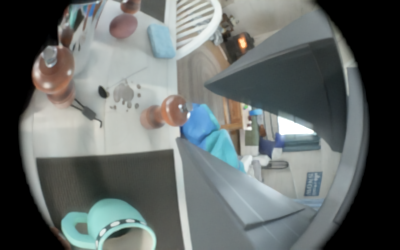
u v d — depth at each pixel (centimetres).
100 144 17.2
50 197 8.1
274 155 258.2
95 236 7.3
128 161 20.7
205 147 32.9
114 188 17.6
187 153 5.5
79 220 9.2
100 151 17.0
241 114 157.7
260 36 249.5
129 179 20.3
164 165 27.1
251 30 267.8
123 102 21.2
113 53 19.1
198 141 36.7
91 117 15.6
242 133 257.9
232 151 31.6
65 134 12.4
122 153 20.1
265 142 242.0
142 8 23.3
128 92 22.1
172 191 27.8
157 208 23.7
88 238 6.6
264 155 241.8
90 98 16.1
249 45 262.4
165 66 30.1
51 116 10.5
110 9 16.3
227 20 214.1
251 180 5.8
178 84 138.2
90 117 15.4
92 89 16.3
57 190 9.5
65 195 10.4
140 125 23.8
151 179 24.0
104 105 18.2
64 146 12.1
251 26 251.3
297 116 5.3
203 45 196.6
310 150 221.0
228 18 211.2
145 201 21.9
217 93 8.3
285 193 257.7
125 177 19.7
